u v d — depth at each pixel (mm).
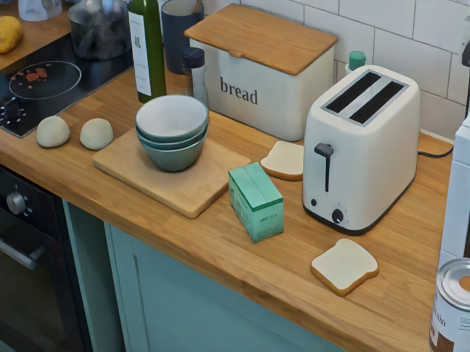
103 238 1600
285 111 1539
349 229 1336
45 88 1670
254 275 1247
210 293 1339
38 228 1535
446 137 1631
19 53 1809
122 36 1804
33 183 1475
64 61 1778
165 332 1497
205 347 1443
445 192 1479
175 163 1397
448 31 1515
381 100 1394
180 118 1473
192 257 1285
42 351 1794
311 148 1307
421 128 1655
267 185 1326
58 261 1544
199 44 1581
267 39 1584
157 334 1517
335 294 1227
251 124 1606
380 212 1371
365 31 1618
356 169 1273
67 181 1410
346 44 1659
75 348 1685
